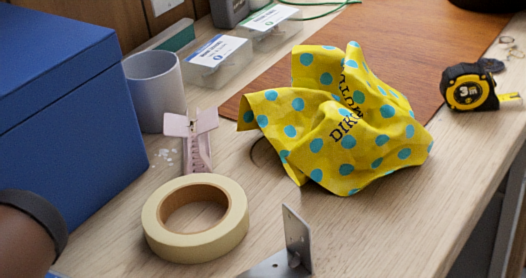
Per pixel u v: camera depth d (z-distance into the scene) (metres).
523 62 0.762
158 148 0.689
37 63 0.518
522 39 0.813
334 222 0.559
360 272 0.506
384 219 0.555
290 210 0.493
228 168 0.644
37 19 0.603
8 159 0.499
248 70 0.821
